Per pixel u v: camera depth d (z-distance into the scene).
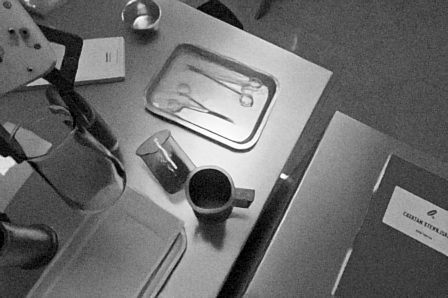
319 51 1.748
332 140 0.659
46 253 0.547
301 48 1.754
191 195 0.513
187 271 0.555
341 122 0.673
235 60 0.675
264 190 0.603
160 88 0.674
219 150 0.630
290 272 0.574
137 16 0.730
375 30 1.797
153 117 0.653
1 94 0.270
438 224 0.591
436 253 0.574
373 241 0.581
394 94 1.662
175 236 0.555
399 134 1.587
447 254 0.574
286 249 0.587
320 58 1.733
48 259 0.553
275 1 1.862
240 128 0.644
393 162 0.631
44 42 0.273
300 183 0.629
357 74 1.701
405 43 1.769
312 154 0.671
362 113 1.625
